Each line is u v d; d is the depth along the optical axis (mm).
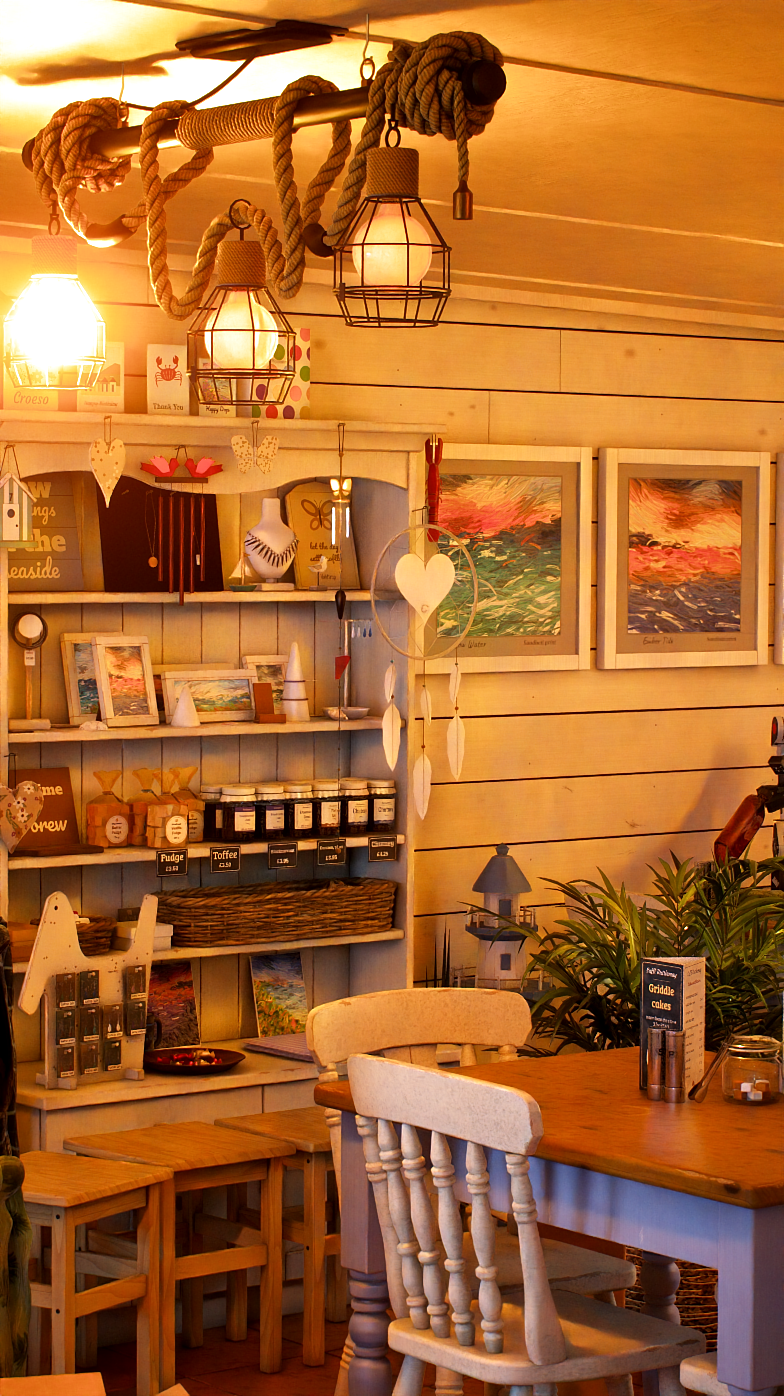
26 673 6774
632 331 7909
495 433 7661
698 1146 4761
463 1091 4726
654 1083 5147
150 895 6754
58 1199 5931
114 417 6690
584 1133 4860
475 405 7621
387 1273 5022
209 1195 6780
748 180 5560
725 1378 4577
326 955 7402
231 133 4281
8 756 6611
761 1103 5126
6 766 6628
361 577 7371
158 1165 6243
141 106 4471
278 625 7281
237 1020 7259
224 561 7184
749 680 8197
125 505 6885
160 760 7104
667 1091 5126
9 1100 4852
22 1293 4743
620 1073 5405
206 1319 6818
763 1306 4543
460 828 7648
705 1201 4612
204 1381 6399
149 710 6914
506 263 7045
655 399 7963
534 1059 5545
